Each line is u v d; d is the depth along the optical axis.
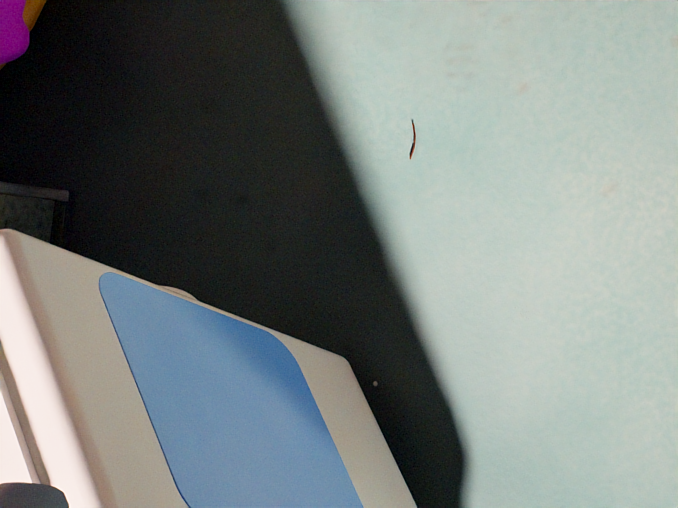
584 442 0.366
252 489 0.322
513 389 0.373
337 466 0.351
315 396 0.364
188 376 0.330
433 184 0.384
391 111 0.389
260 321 0.400
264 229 0.401
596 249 0.367
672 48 0.362
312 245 0.395
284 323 0.397
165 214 0.412
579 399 0.367
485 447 0.375
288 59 0.401
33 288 0.311
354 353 0.390
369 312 0.389
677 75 0.362
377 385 0.387
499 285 0.376
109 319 0.323
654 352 0.361
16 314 0.309
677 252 0.360
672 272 0.360
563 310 0.369
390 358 0.386
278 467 0.334
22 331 0.307
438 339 0.381
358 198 0.391
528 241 0.374
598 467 0.364
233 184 0.405
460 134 0.382
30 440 0.299
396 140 0.388
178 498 0.303
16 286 0.311
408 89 0.387
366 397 0.388
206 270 0.407
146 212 0.415
